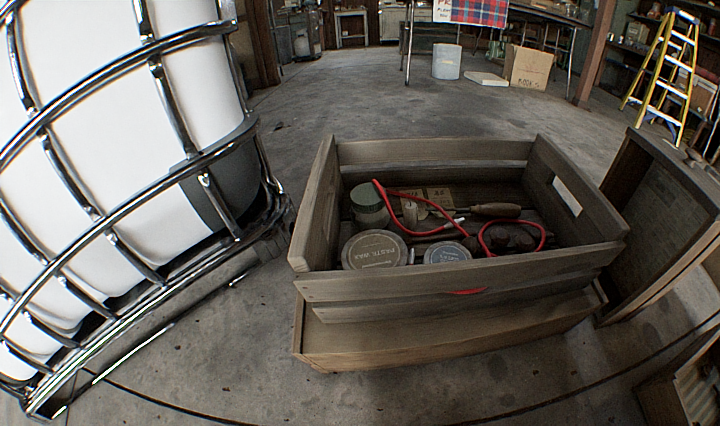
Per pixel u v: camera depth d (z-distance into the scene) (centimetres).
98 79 13.5
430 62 262.1
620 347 42.0
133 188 26.9
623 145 37.4
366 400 37.9
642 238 43.0
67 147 14.4
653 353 39.3
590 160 102.2
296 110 137.4
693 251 24.5
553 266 28.3
